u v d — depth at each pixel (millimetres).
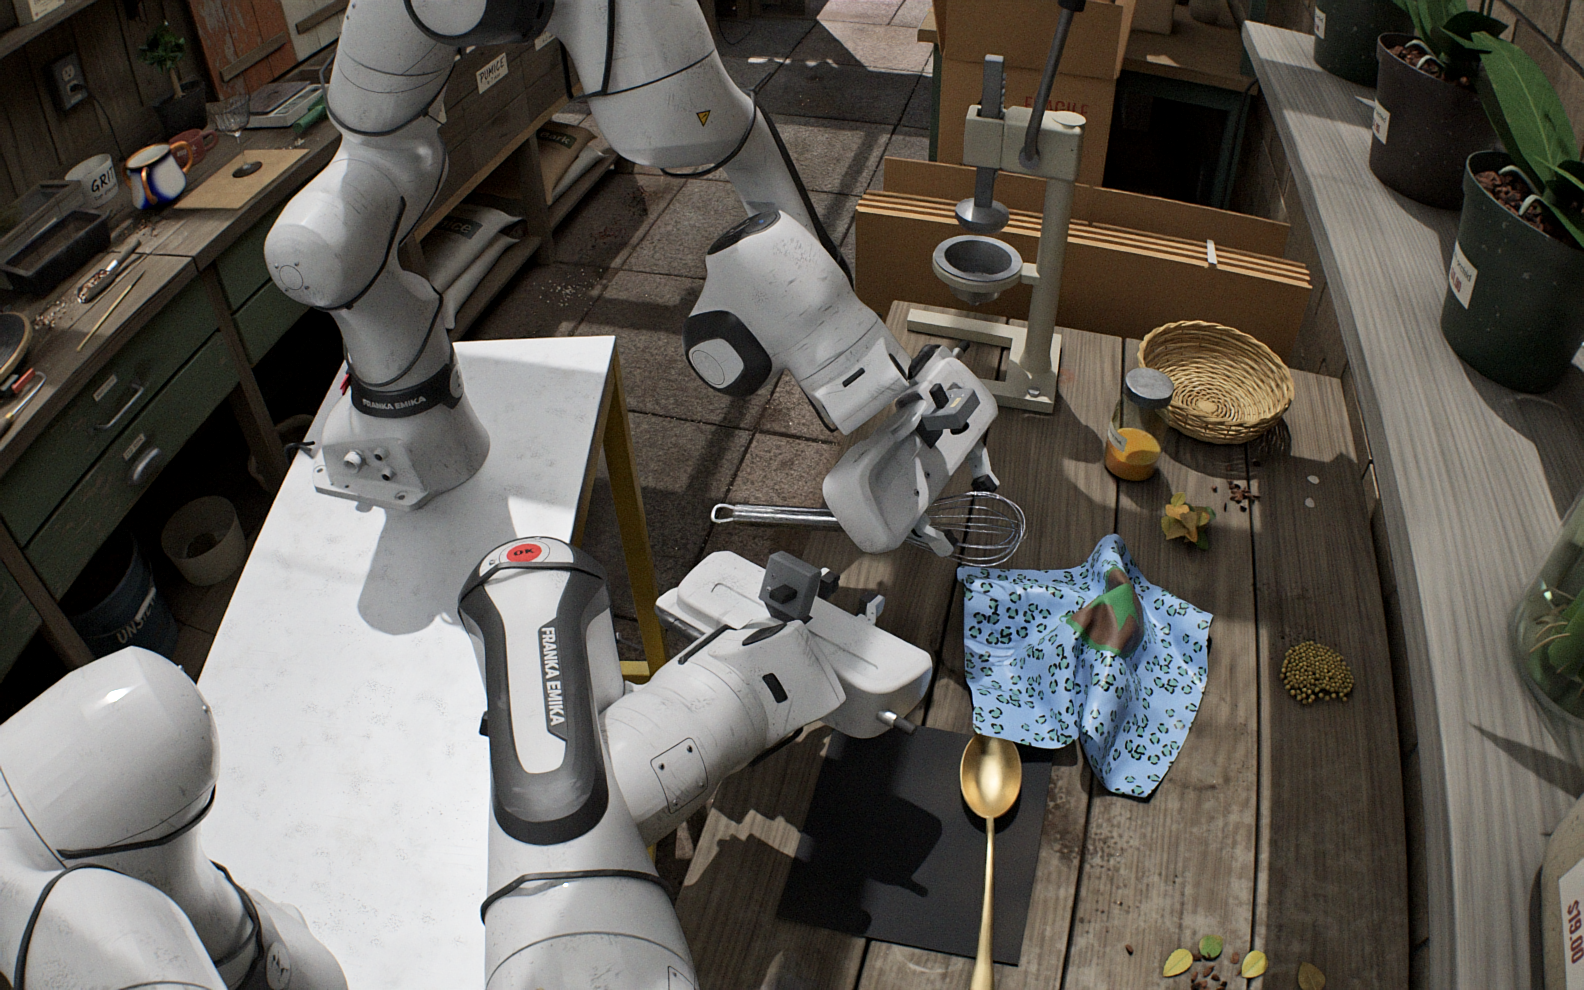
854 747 858
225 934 548
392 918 747
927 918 740
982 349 1264
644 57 709
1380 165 655
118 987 317
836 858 782
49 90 1652
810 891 761
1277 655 911
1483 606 370
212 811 808
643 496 2303
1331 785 801
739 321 841
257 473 2067
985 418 914
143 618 1668
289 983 615
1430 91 573
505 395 1235
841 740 863
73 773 422
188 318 1567
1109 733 807
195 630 1827
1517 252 428
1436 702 339
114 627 1601
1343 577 977
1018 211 1325
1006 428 1157
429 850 796
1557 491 419
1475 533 401
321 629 970
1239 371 1198
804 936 736
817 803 819
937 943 724
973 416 906
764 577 718
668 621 760
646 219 3218
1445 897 285
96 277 1466
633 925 457
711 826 808
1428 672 353
